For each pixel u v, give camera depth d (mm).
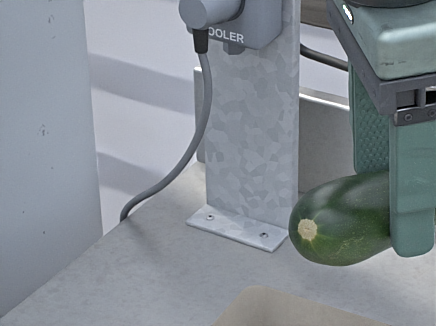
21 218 1171
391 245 723
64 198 1223
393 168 670
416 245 703
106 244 1063
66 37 1158
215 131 1065
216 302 988
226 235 1067
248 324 874
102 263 1039
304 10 1100
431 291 996
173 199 1125
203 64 946
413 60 620
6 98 1105
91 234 1283
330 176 1104
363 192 699
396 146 657
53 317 976
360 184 705
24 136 1142
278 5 958
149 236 1073
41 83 1143
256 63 1007
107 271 1028
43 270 1225
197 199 1124
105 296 998
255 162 1056
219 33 966
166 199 1125
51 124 1173
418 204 682
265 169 1054
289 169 1039
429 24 615
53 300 995
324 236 679
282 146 1032
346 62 1070
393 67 620
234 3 930
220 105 1048
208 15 913
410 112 644
